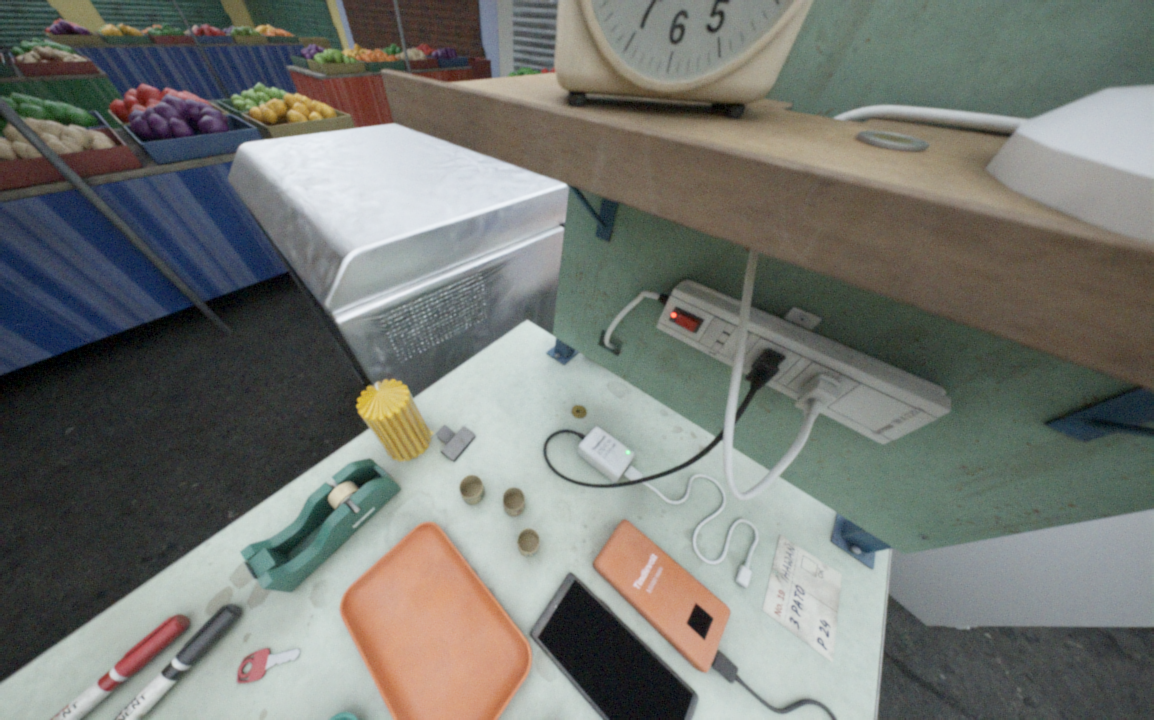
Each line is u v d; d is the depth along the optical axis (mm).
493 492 413
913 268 83
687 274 325
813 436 332
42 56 2397
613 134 114
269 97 1737
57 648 299
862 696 301
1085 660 941
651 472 441
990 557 783
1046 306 72
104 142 1173
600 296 421
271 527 375
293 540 350
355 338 545
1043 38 147
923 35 167
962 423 245
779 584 358
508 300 773
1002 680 904
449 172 714
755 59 146
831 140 143
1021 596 769
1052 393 206
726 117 168
